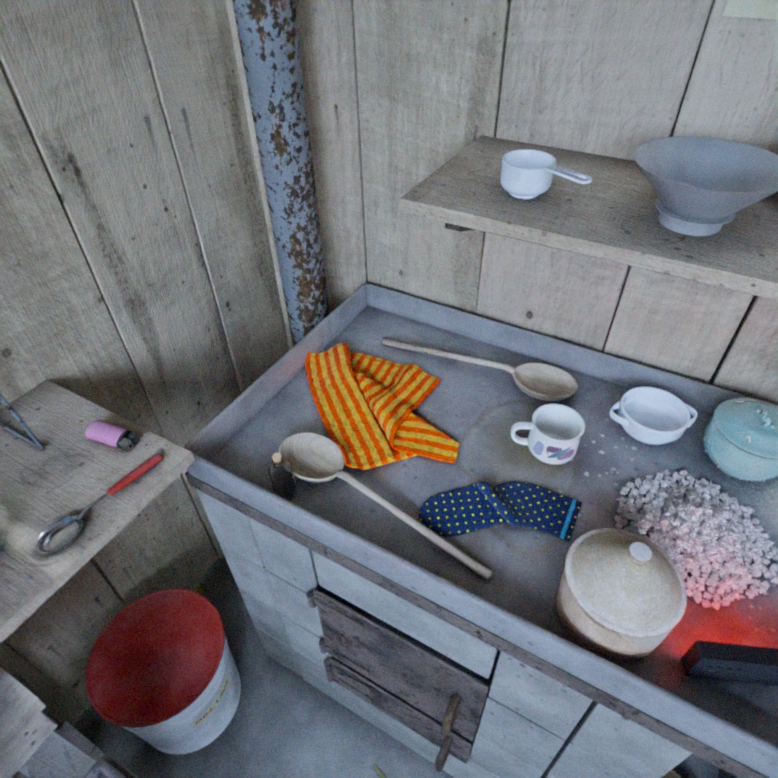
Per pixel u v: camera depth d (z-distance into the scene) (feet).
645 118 2.855
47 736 2.740
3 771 2.561
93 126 3.159
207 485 3.229
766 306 3.115
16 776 4.288
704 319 3.337
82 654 4.488
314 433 3.363
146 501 2.766
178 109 3.608
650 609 2.232
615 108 2.896
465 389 3.768
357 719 4.753
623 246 2.295
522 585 2.716
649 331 3.563
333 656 3.928
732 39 2.501
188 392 4.576
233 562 3.923
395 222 4.039
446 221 2.623
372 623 3.159
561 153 3.085
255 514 3.125
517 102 3.119
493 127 3.274
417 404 3.630
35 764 2.832
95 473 2.851
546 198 2.651
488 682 4.317
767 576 2.712
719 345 3.388
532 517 2.983
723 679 2.375
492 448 3.373
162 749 4.477
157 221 3.754
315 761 4.530
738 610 2.608
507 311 4.023
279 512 2.937
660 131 2.857
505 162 2.566
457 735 3.654
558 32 2.817
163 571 5.063
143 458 2.921
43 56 2.817
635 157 2.312
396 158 3.719
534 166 2.718
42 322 3.272
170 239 3.900
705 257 2.218
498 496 2.999
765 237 2.333
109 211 3.419
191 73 3.605
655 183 2.236
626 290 3.473
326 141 3.912
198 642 4.244
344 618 3.291
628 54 2.727
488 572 2.720
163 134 3.575
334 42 3.441
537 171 2.509
